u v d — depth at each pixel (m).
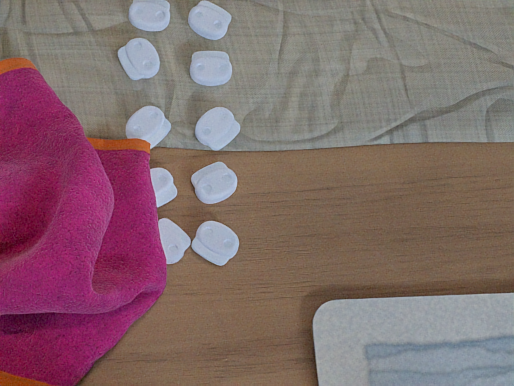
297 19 0.591
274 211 0.545
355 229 0.545
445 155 0.568
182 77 0.568
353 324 0.519
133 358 0.507
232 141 0.556
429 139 0.569
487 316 0.528
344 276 0.534
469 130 0.573
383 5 0.601
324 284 0.532
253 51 0.579
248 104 0.566
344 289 0.532
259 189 0.549
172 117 0.558
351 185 0.555
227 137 0.552
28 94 0.539
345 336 0.517
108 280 0.501
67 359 0.492
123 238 0.517
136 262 0.512
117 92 0.561
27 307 0.486
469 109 0.579
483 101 0.581
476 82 0.586
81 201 0.496
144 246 0.514
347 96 0.574
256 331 0.518
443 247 0.546
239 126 0.555
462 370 0.516
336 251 0.539
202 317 0.518
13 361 0.495
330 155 0.561
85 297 0.482
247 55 0.578
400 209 0.552
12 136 0.537
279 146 0.558
